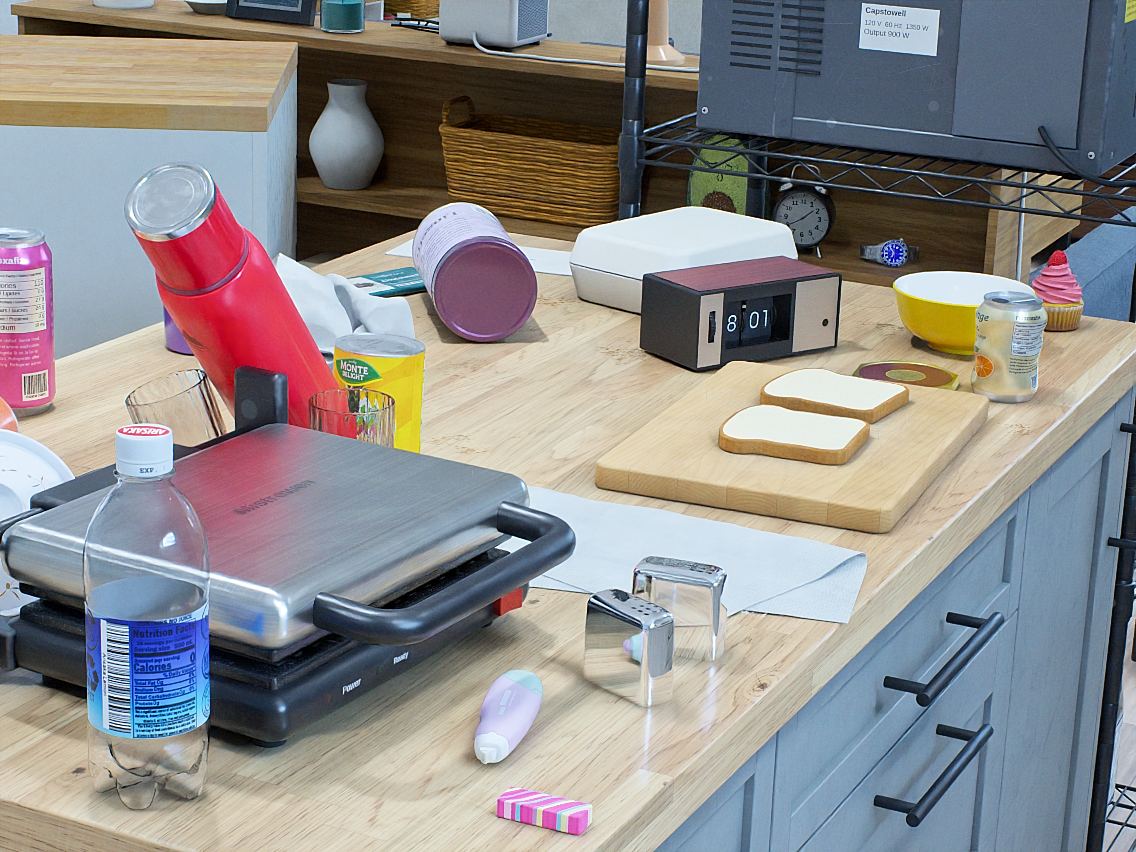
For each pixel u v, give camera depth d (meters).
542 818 1.395
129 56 3.952
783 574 1.800
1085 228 6.719
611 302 2.548
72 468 1.989
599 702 1.572
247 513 1.572
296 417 1.875
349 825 1.392
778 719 1.628
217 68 3.865
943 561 1.936
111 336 3.641
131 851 1.376
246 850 1.358
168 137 3.554
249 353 1.804
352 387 1.978
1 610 1.675
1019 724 2.356
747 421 2.060
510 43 4.115
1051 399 2.282
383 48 4.161
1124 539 2.694
